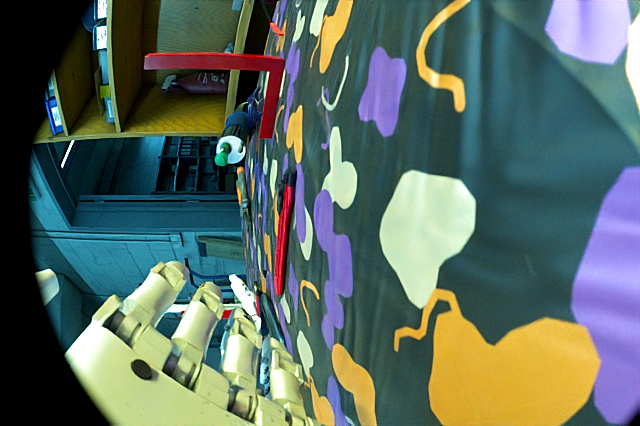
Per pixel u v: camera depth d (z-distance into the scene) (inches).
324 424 8.82
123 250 68.01
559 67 2.24
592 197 2.06
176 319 119.05
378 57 5.33
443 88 3.78
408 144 4.53
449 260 3.72
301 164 9.97
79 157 107.77
